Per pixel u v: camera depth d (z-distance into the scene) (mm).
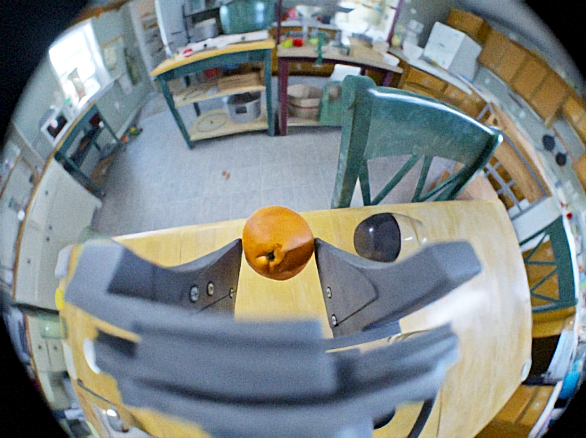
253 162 1354
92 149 996
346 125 241
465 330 278
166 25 688
